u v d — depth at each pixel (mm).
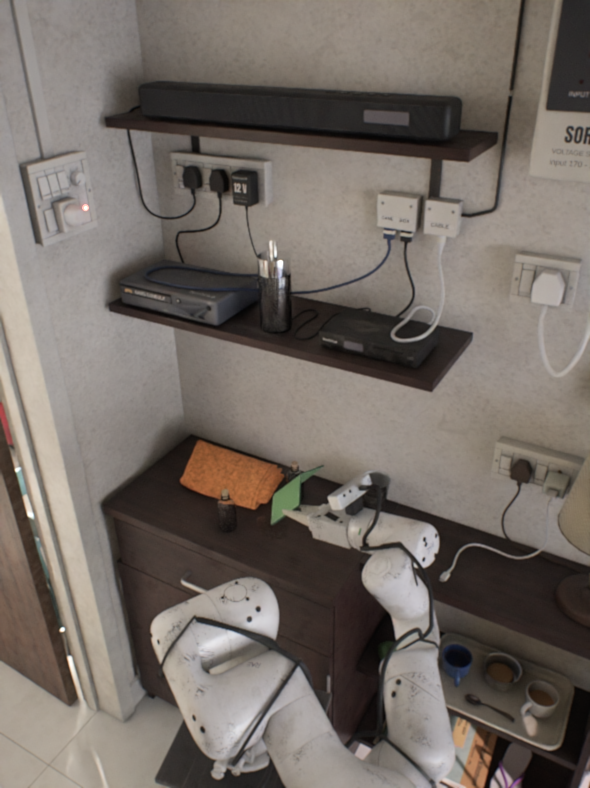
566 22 913
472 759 1691
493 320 1285
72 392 1470
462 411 1408
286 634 1484
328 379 1545
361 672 1630
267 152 1364
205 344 1689
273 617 946
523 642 1609
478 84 1115
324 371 1541
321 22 1196
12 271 1259
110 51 1337
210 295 1354
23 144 1218
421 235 1281
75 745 1873
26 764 1829
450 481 1504
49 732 1907
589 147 969
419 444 1500
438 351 1251
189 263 1596
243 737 843
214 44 1316
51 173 1249
